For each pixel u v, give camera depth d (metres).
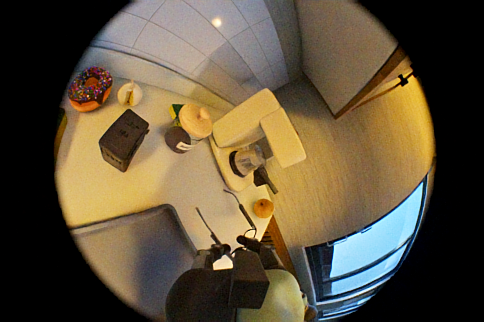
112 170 0.088
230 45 0.208
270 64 0.325
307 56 0.266
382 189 0.261
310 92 0.442
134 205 0.103
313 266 0.461
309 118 0.462
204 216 0.210
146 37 0.077
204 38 0.159
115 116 0.104
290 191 0.524
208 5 0.073
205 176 0.267
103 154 0.068
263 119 0.250
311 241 0.459
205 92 0.337
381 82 0.065
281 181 0.545
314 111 0.446
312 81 0.376
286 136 0.229
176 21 0.083
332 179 0.423
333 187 0.420
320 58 0.209
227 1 0.073
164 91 0.233
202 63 0.236
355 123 0.347
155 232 0.109
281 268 0.052
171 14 0.060
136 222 0.092
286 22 0.149
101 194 0.059
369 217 0.289
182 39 0.136
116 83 0.098
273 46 0.240
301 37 0.199
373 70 0.066
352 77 0.139
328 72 0.224
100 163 0.069
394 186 0.207
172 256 0.106
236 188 0.319
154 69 0.158
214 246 0.117
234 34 0.174
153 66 0.149
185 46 0.159
